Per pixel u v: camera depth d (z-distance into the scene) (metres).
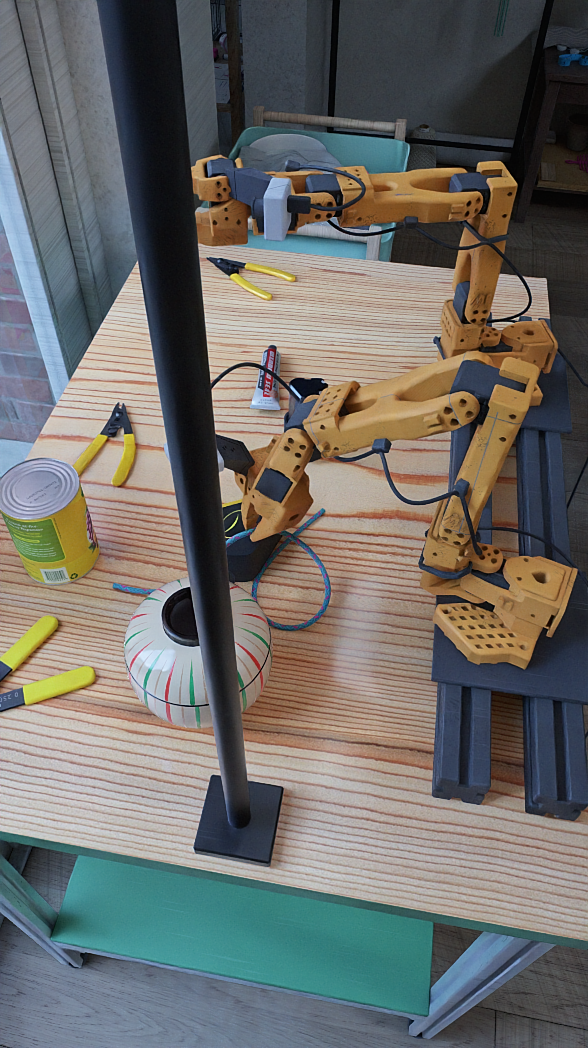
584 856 0.581
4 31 0.909
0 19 0.897
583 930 0.548
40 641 0.691
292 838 0.588
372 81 2.841
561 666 0.636
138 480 0.832
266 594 0.736
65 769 0.621
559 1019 1.155
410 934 1.025
